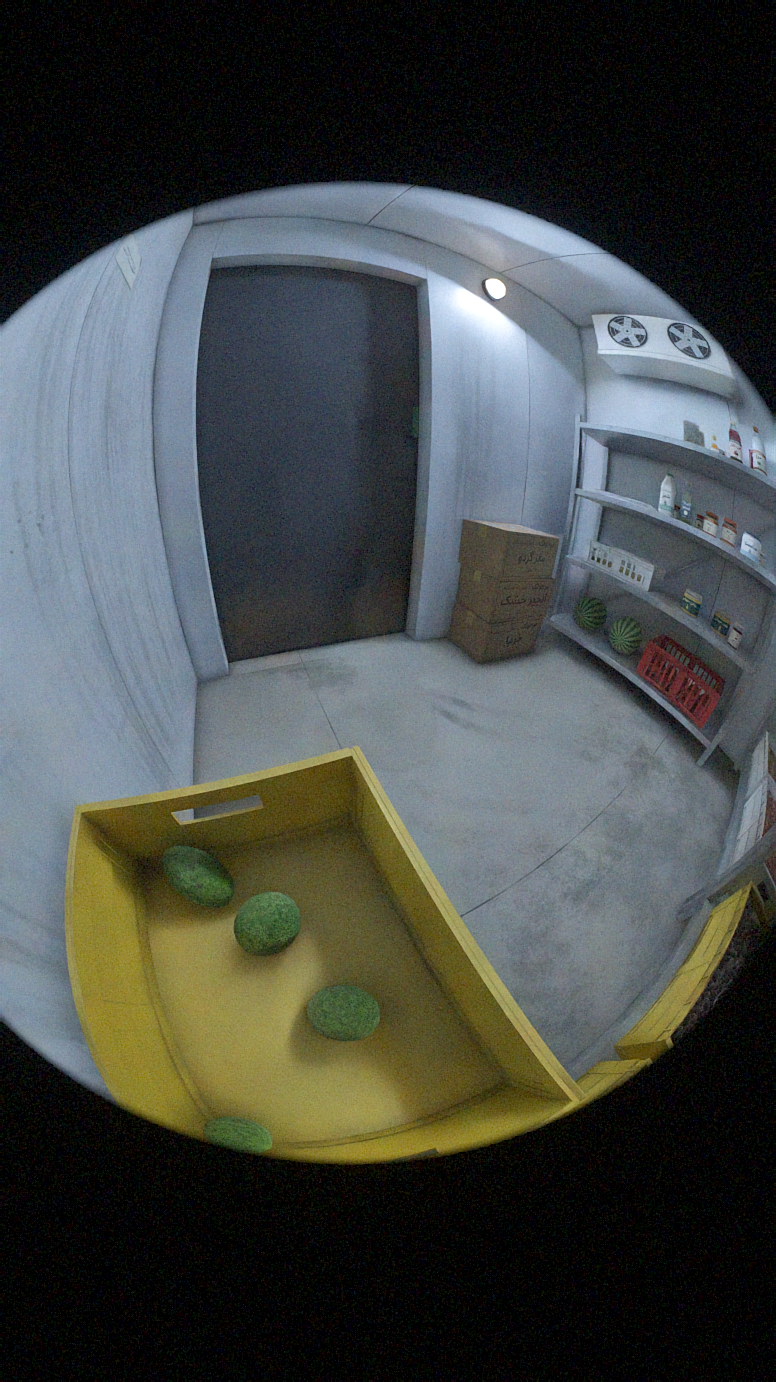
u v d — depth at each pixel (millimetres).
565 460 1257
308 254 316
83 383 205
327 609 1453
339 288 536
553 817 733
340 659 1460
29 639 227
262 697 1218
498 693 1245
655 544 1053
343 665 1417
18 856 124
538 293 449
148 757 563
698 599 747
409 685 1293
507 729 1062
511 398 971
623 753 898
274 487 1060
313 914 308
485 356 807
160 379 567
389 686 1287
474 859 663
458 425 1019
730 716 570
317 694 1240
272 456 983
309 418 933
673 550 946
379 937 282
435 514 1248
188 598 1086
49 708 257
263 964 243
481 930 498
